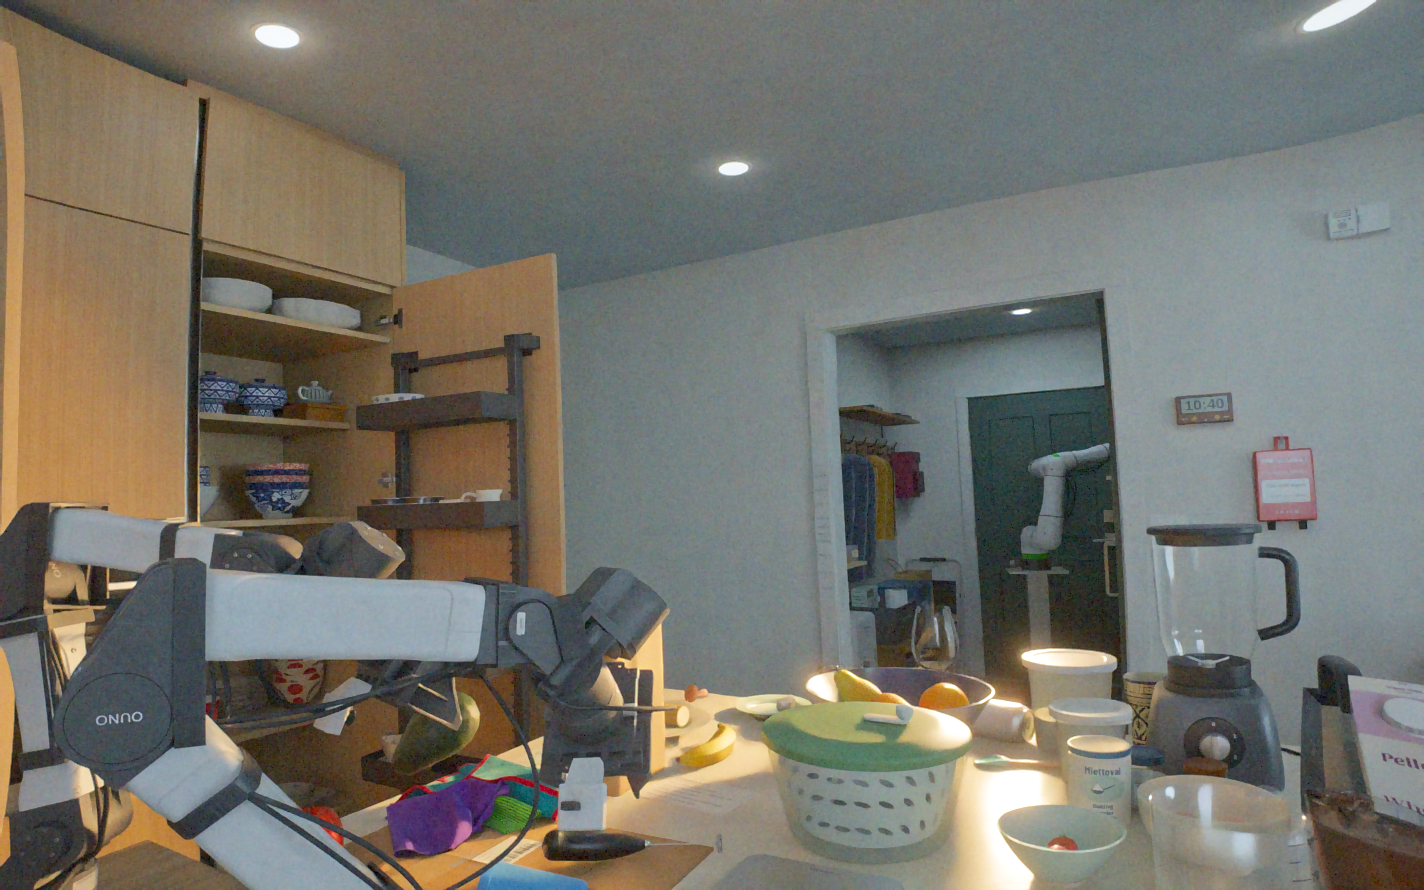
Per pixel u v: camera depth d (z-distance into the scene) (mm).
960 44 1857
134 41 1689
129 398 1693
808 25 1776
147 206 1740
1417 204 2265
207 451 2390
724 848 950
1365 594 2278
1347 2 1731
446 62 1879
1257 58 1898
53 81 1587
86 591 809
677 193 2741
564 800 624
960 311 2951
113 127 1677
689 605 3483
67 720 406
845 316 3145
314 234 2124
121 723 420
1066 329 5216
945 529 5563
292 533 2564
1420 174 2269
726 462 3414
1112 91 2073
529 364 2083
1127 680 1235
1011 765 1187
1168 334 2590
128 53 1732
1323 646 2324
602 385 3774
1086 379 5127
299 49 1775
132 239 1709
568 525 3847
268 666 2510
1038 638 4258
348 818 1070
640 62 1915
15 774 1461
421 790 1117
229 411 2329
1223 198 2506
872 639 3979
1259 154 2453
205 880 859
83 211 1619
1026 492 5308
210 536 750
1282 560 1043
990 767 1190
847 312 3142
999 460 5401
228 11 1605
